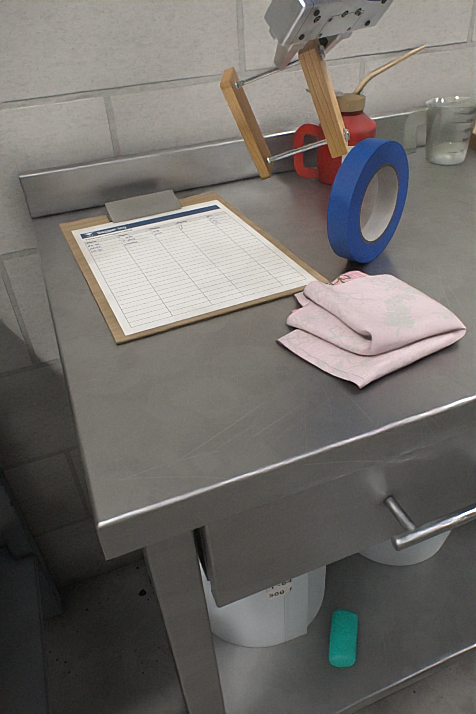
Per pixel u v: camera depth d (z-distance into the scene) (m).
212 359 0.475
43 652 0.923
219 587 0.445
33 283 0.853
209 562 0.430
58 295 0.584
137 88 0.761
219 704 0.588
